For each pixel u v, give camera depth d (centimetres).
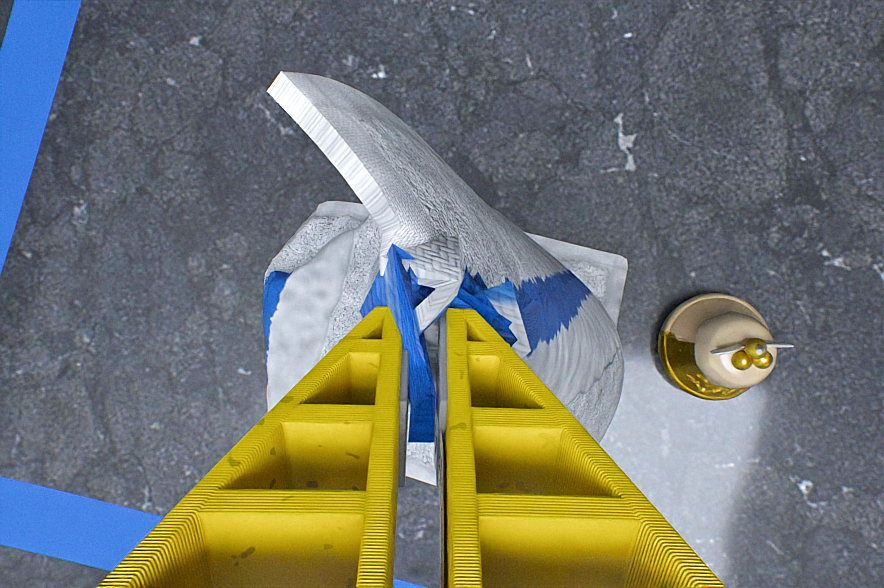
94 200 43.5
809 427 41.9
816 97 42.5
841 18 42.6
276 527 8.3
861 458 41.7
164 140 43.5
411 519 42.3
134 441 43.0
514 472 9.9
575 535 8.5
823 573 41.6
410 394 10.6
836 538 41.6
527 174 42.8
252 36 43.6
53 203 43.6
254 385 42.9
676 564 7.9
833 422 41.8
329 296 40.7
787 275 42.2
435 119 43.1
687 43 42.8
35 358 43.3
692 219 42.5
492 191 42.9
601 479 8.9
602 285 41.9
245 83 43.5
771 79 42.6
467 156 43.0
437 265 11.3
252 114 43.4
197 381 43.0
